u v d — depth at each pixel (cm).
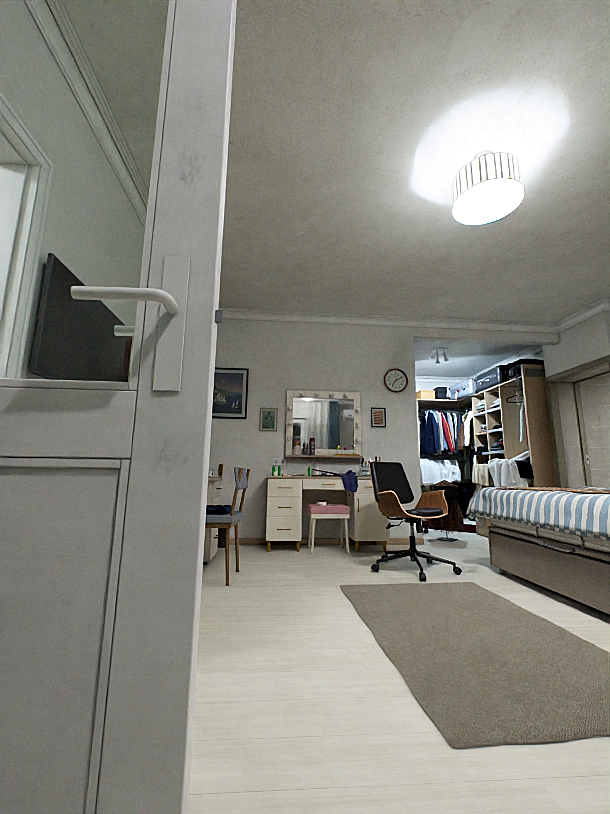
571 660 161.1
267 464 438.4
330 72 188.2
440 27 168.7
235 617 206.5
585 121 212.2
